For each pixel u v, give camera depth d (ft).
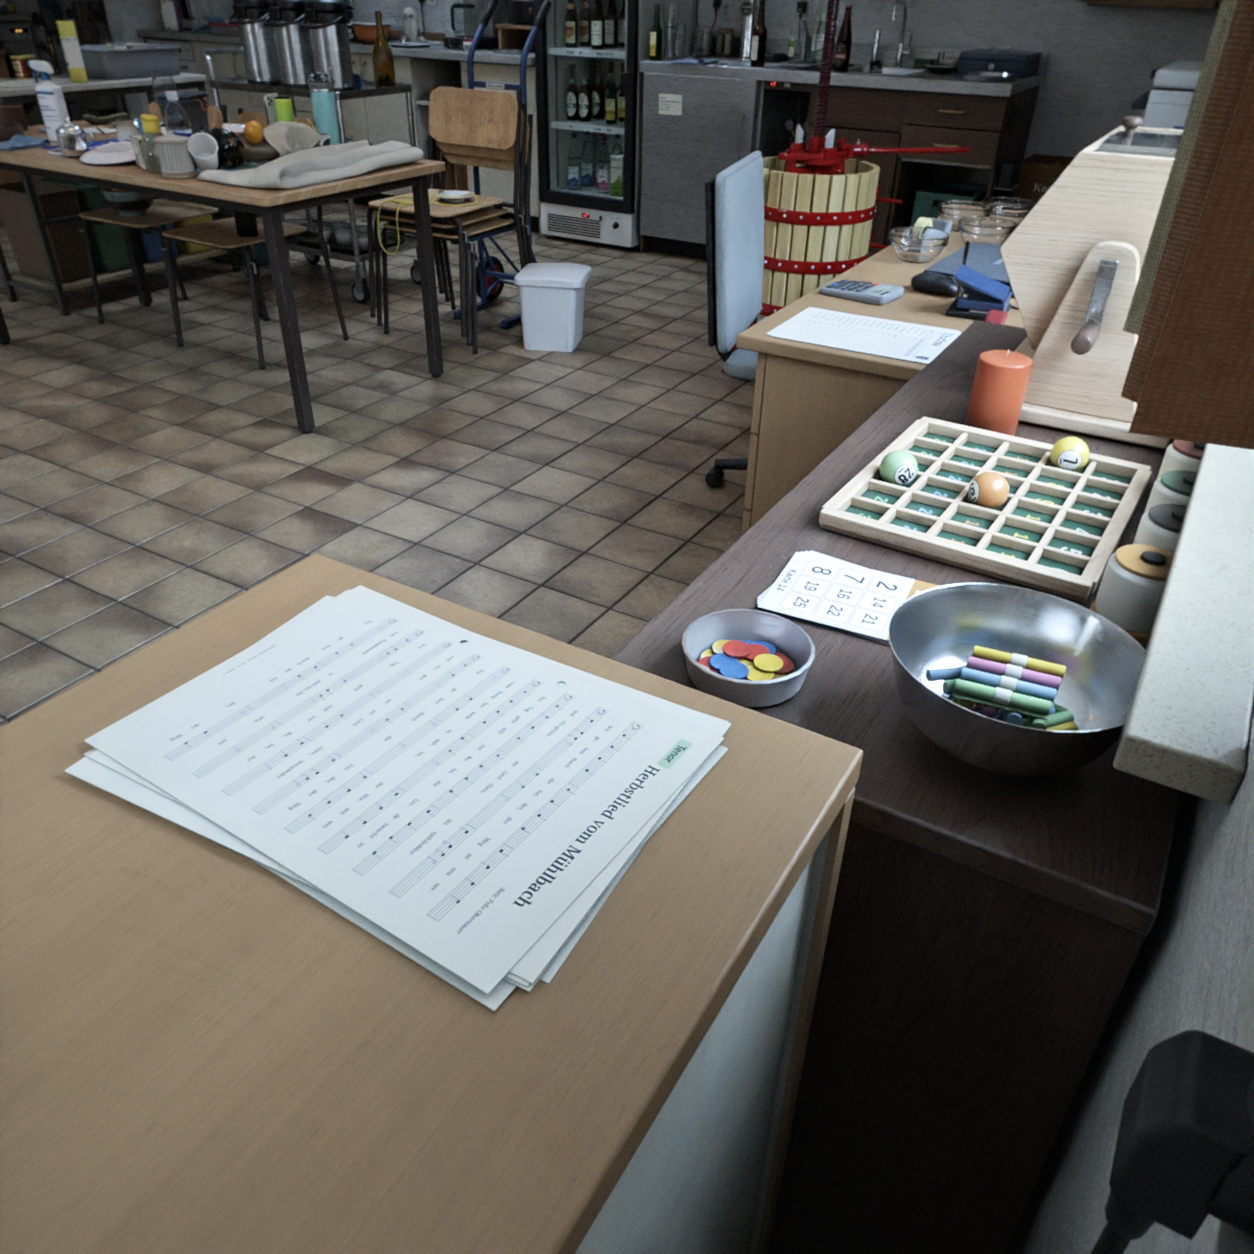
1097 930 2.014
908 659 2.367
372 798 1.749
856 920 2.351
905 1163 2.679
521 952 1.481
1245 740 1.798
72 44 13.420
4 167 11.417
